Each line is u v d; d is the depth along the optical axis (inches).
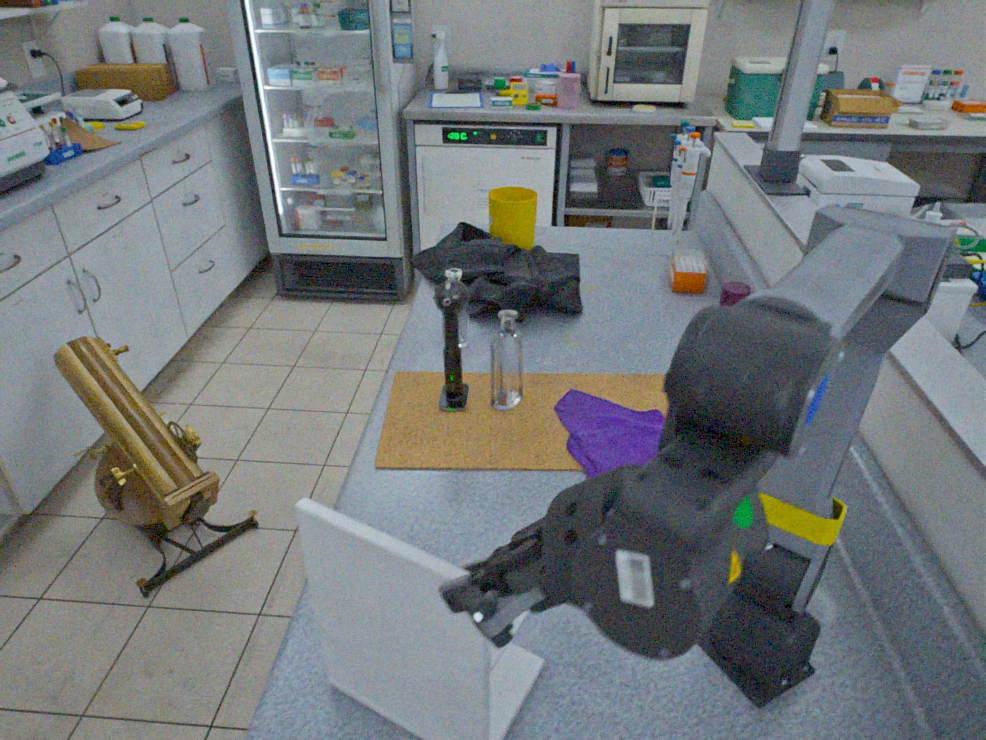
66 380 74.68
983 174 130.91
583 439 37.18
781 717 24.67
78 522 81.61
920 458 27.39
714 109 118.41
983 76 124.25
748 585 24.63
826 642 27.30
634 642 11.38
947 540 25.41
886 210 53.38
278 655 26.79
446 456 36.70
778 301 12.65
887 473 29.84
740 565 11.69
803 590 22.84
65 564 76.23
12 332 72.68
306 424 98.05
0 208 69.81
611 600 11.44
